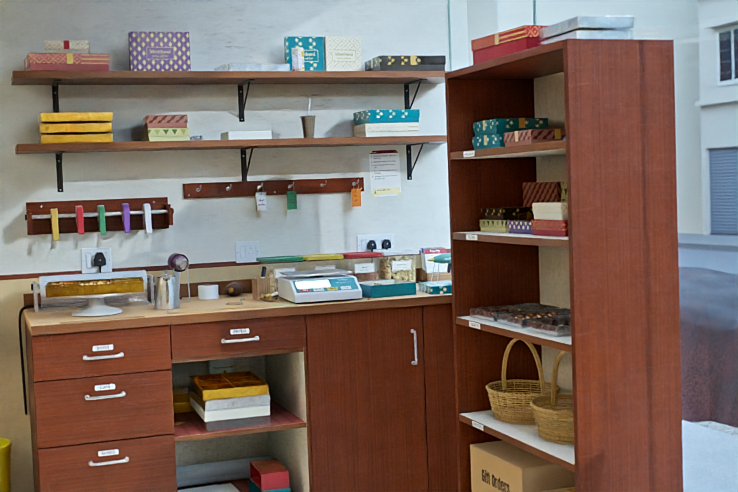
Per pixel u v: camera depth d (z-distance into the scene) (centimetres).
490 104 407.0
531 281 415.9
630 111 326.5
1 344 439.4
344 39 470.7
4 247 438.3
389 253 470.9
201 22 461.6
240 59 467.9
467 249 406.2
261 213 473.8
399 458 428.0
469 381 408.7
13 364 441.3
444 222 503.4
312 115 479.8
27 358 433.7
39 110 440.7
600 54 322.2
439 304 431.2
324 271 436.7
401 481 428.7
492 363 411.7
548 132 361.0
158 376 394.6
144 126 455.2
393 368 425.6
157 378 394.5
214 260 467.6
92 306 404.9
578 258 322.4
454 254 404.5
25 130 439.2
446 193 503.2
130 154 453.7
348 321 418.5
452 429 435.3
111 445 389.8
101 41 447.9
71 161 445.8
